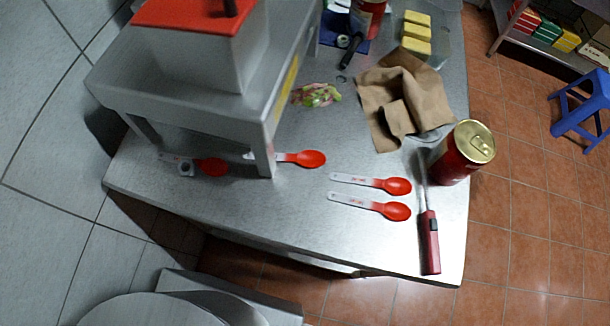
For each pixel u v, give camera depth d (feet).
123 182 1.592
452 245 1.461
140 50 1.169
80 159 1.475
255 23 0.951
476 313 3.593
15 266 1.078
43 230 1.262
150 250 2.544
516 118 5.072
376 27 1.977
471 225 4.170
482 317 3.561
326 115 1.796
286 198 1.572
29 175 1.124
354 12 1.896
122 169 1.627
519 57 5.872
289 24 1.226
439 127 1.765
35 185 1.172
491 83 5.435
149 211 2.405
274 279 3.853
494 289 3.730
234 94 1.057
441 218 1.526
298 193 1.584
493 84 5.427
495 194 4.388
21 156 1.057
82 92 1.365
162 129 1.746
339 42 2.000
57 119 1.238
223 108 1.030
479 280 3.801
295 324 2.197
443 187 1.605
